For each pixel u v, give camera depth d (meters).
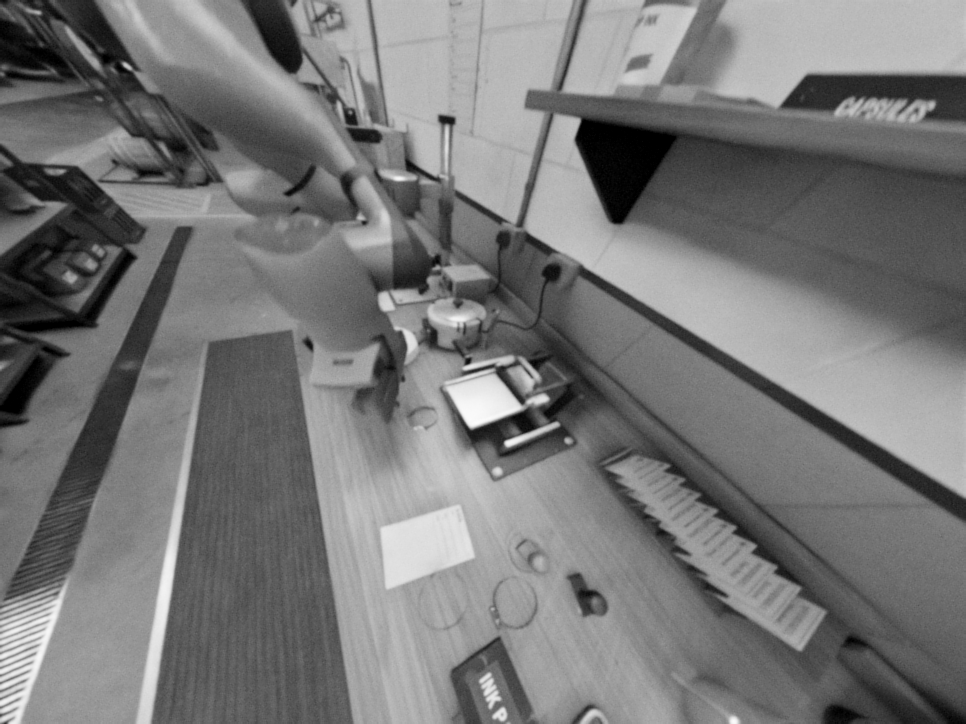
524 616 0.369
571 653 0.349
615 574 0.417
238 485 1.095
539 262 0.764
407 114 1.149
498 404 0.447
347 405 0.296
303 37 1.093
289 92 0.237
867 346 0.314
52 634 0.768
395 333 0.313
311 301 0.214
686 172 0.399
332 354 0.273
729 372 0.449
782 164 0.318
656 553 0.445
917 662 0.380
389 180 0.582
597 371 0.677
